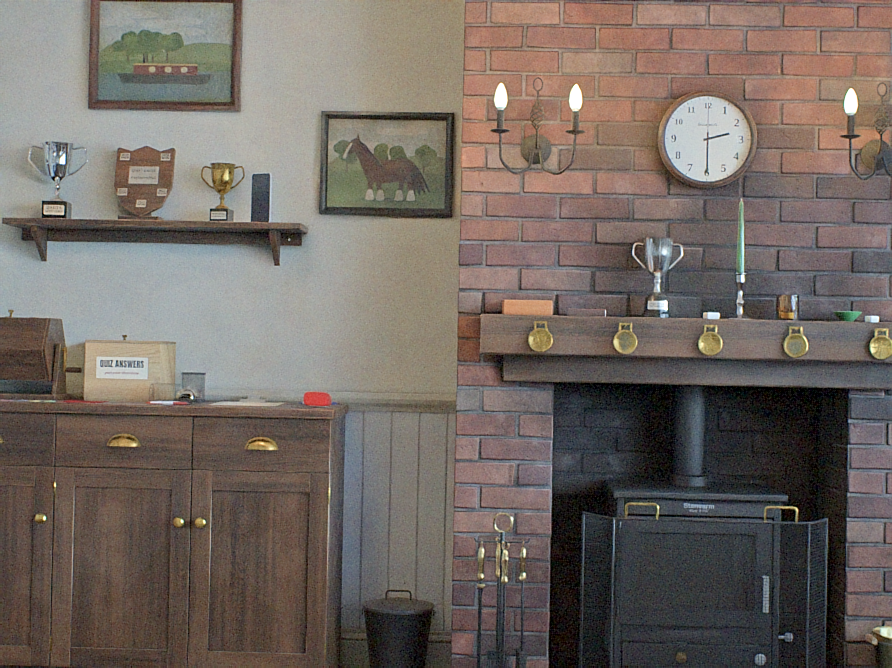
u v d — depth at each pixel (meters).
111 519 4.513
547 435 4.459
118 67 4.965
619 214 4.461
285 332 4.945
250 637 4.491
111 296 4.968
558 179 4.470
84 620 4.511
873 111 4.437
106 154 4.976
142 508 4.510
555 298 4.472
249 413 4.474
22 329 4.703
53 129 4.984
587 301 4.461
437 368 4.924
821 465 4.792
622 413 4.849
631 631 4.440
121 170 4.895
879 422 4.431
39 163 4.984
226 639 4.494
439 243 4.930
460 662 4.459
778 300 4.444
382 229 4.938
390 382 4.929
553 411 4.857
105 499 4.514
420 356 4.927
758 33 4.454
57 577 4.508
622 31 4.470
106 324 4.967
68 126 4.982
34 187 4.983
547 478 4.458
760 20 4.456
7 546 4.523
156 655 4.493
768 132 4.451
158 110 4.961
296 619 4.487
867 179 4.354
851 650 4.417
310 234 4.947
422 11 4.944
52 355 4.745
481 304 4.480
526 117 4.477
